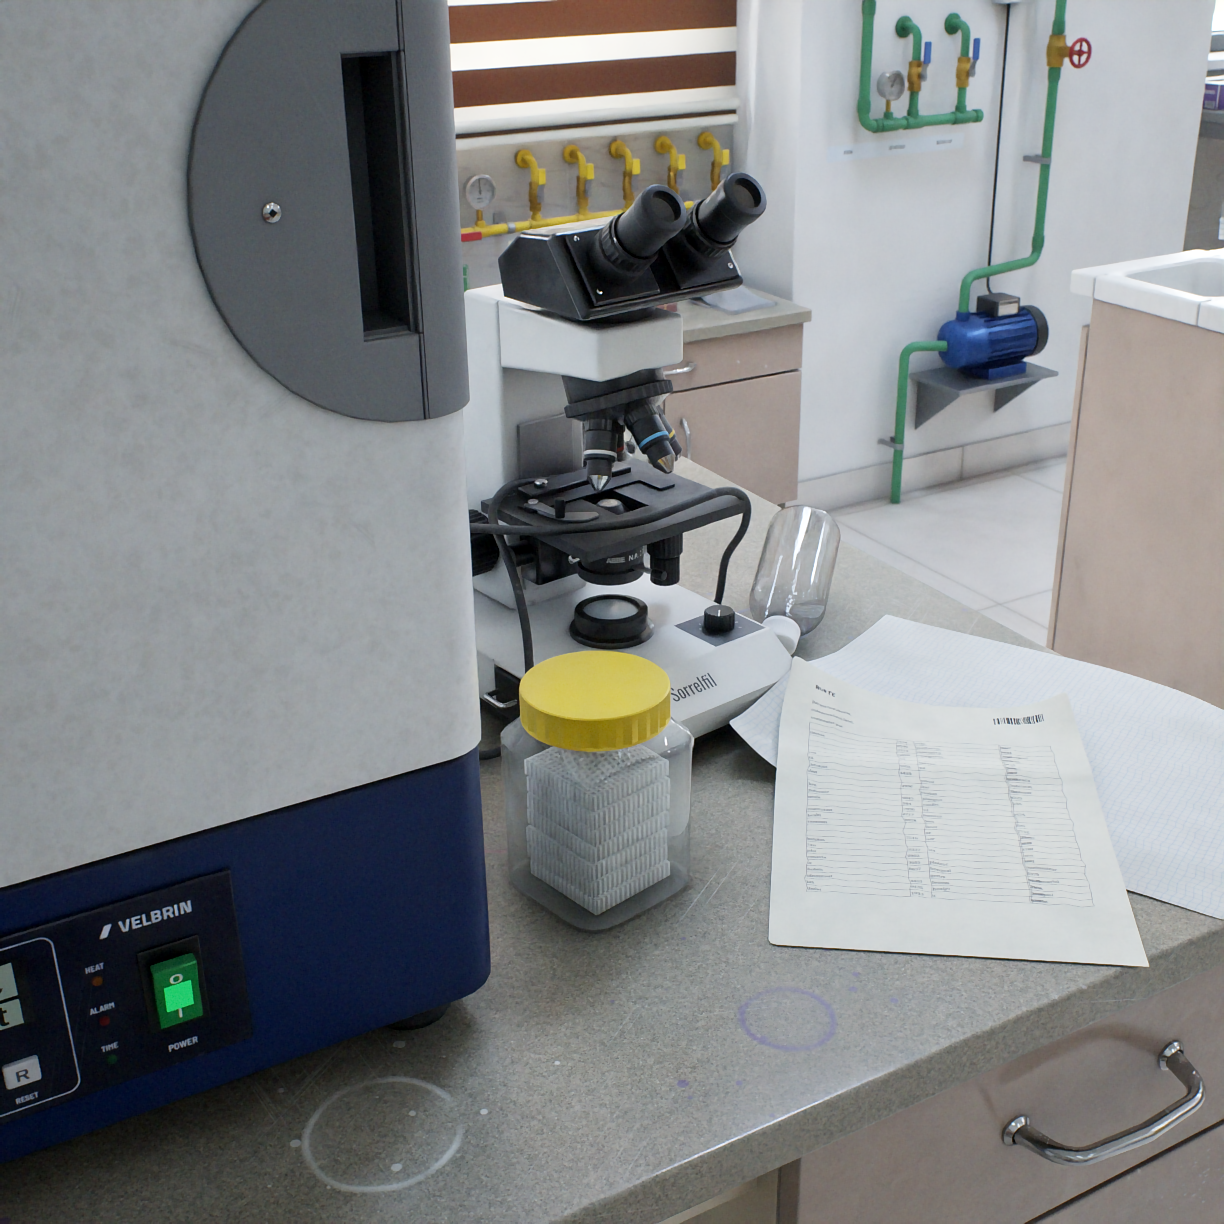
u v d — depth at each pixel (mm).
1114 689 1159
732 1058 799
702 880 944
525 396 1115
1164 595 2398
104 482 611
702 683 1083
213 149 583
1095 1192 989
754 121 3563
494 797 1035
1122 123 3897
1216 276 2471
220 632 659
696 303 3522
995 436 4066
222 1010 729
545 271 1000
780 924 901
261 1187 724
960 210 3737
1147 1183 1017
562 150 3448
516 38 3230
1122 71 3836
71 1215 710
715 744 1095
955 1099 875
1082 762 1050
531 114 3305
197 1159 741
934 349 3728
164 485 624
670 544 1146
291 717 691
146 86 567
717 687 1086
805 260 3563
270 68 583
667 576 1159
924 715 1126
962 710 1132
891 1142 859
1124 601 2474
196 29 569
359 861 741
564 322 1019
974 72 3506
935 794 1025
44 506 603
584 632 1117
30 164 557
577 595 1195
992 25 3590
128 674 645
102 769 654
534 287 1015
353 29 593
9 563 604
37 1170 736
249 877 714
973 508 3856
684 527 1058
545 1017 831
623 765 890
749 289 3650
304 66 589
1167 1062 965
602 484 1037
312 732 699
